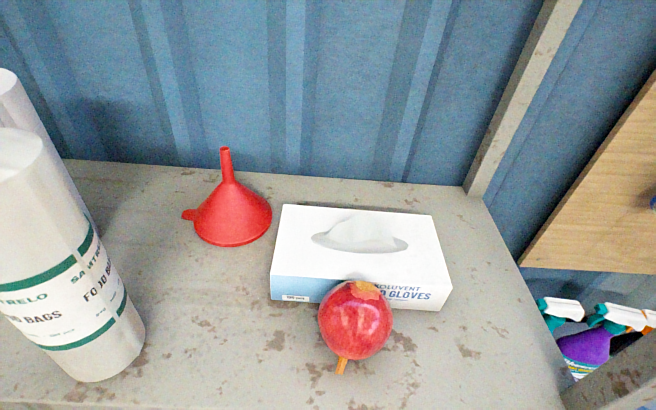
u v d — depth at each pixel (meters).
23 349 0.347
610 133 0.556
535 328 0.412
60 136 0.592
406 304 0.410
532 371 0.372
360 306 0.328
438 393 0.347
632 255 0.741
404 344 0.384
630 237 0.703
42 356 0.343
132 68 0.524
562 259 0.752
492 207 0.708
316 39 0.489
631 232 0.694
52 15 0.476
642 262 0.757
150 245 0.461
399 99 0.537
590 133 0.591
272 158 0.628
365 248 0.419
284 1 0.442
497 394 0.351
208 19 0.477
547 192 0.680
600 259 0.751
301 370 0.353
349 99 0.554
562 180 0.659
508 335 0.402
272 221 0.514
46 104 0.543
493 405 0.342
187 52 0.503
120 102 0.561
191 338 0.369
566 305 0.657
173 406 0.320
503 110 0.500
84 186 0.538
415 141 0.592
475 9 0.466
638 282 0.873
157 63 0.494
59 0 0.464
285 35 0.468
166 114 0.553
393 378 0.354
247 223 0.472
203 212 0.477
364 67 0.520
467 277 0.463
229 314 0.394
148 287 0.412
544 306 0.655
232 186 0.461
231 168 0.447
